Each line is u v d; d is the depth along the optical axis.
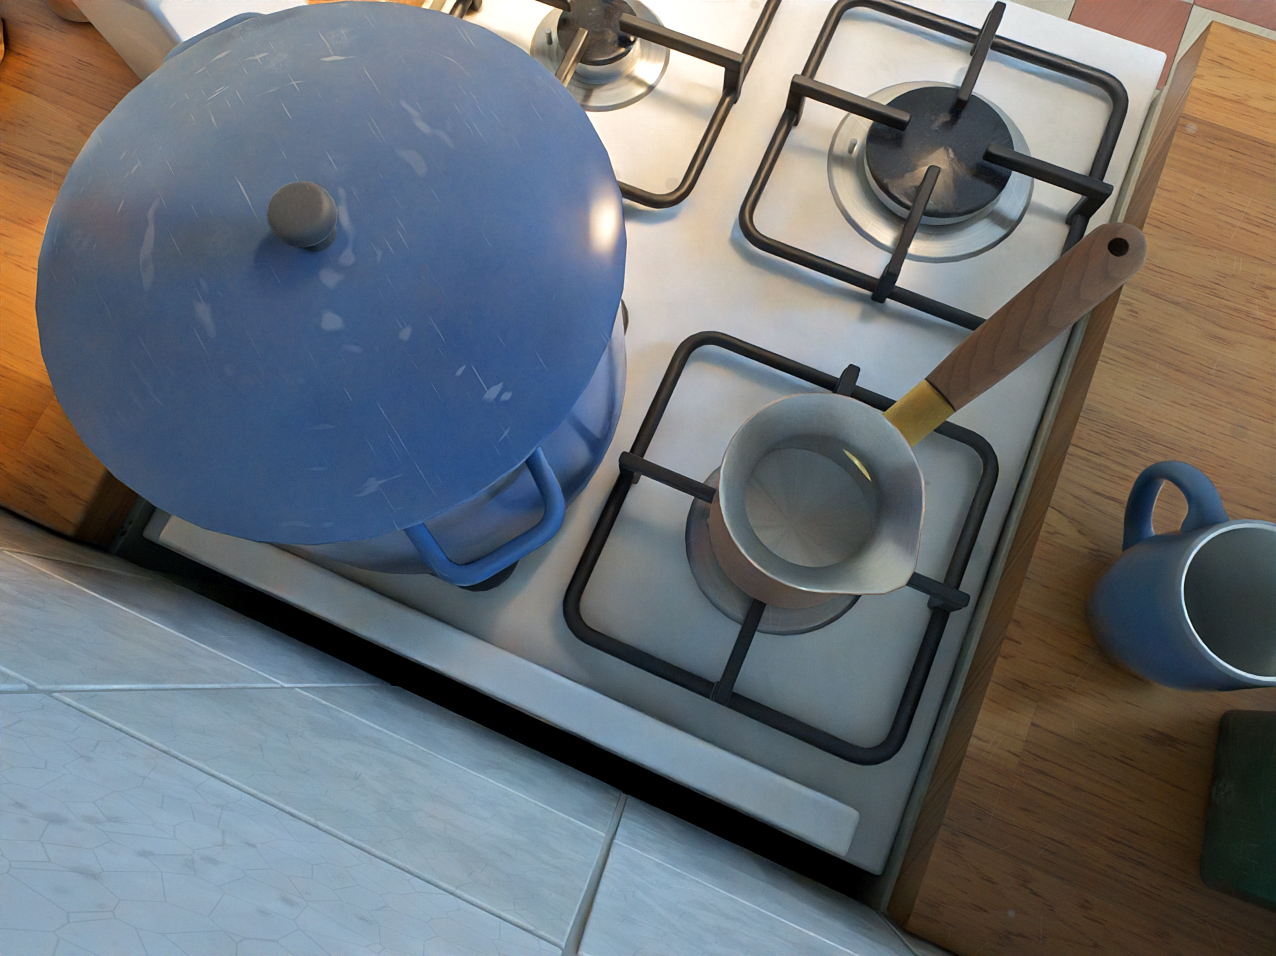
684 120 0.609
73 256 0.372
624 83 0.613
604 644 0.510
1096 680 0.466
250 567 0.512
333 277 0.356
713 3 0.631
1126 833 0.448
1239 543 0.421
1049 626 0.474
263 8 0.518
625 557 0.538
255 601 0.686
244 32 0.400
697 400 0.561
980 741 0.461
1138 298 0.517
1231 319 0.512
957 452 0.549
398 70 0.384
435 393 0.348
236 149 0.373
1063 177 0.546
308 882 0.176
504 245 0.361
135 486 0.352
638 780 0.639
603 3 0.604
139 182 0.374
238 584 0.694
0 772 0.164
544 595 0.534
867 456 0.426
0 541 0.403
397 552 0.414
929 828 0.466
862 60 0.617
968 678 0.502
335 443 0.345
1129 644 0.422
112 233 0.370
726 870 0.394
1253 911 0.438
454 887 0.211
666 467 0.551
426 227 0.361
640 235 0.590
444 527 0.390
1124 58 0.612
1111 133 0.581
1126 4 1.612
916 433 0.424
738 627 0.527
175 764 0.210
